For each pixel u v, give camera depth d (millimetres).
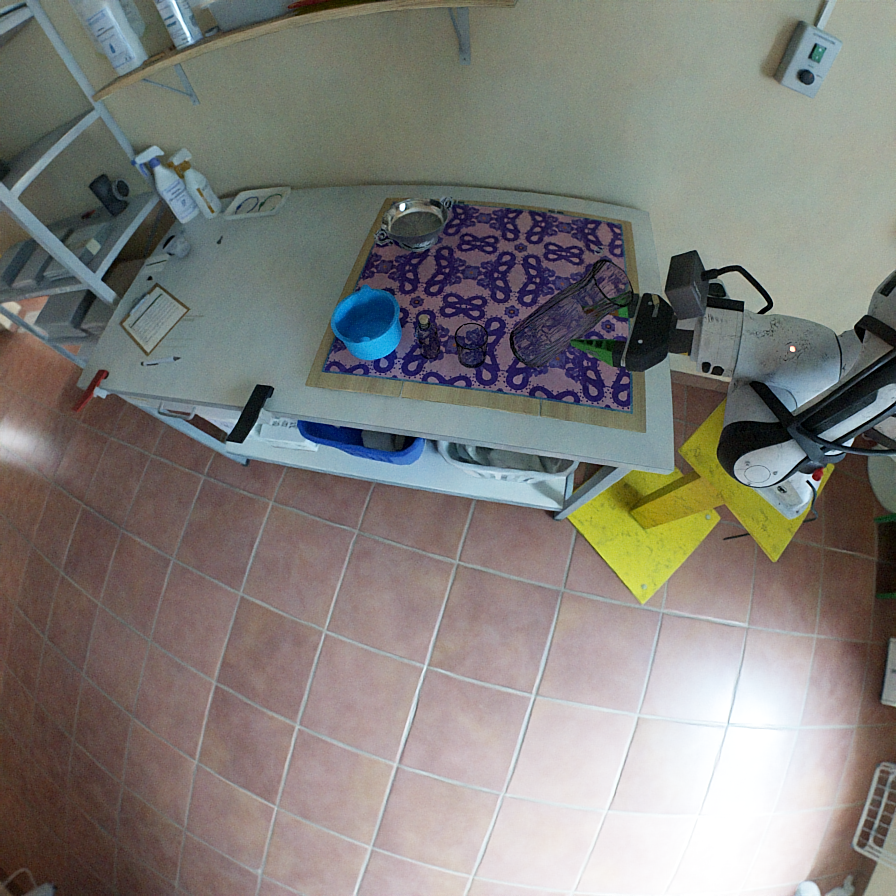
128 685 1234
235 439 623
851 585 1240
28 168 488
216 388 709
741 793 998
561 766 1123
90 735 1129
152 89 594
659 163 726
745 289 1011
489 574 1382
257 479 1546
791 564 1306
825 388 324
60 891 716
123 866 877
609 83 576
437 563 1404
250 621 1344
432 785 1118
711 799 1009
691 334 400
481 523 1447
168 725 1181
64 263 691
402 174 901
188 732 1175
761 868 838
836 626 1189
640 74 537
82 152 731
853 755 960
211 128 745
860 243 684
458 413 662
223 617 1350
